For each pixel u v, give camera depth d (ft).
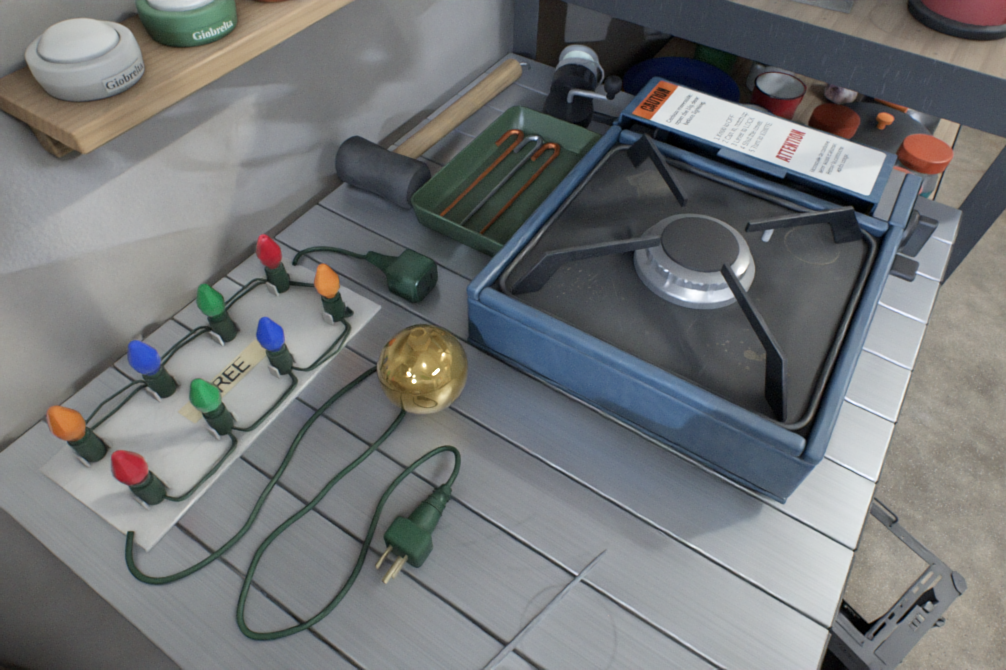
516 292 1.634
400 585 1.422
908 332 1.880
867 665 2.657
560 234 1.779
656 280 1.634
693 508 1.540
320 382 1.747
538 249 1.741
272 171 2.100
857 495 1.565
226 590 1.411
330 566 1.445
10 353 1.628
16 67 1.357
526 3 2.679
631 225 1.805
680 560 1.463
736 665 1.332
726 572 1.448
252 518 1.498
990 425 4.487
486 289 1.604
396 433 1.654
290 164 2.154
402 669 1.320
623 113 2.015
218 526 1.498
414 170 2.067
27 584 2.012
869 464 1.617
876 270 1.665
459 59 2.709
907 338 1.866
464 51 2.713
